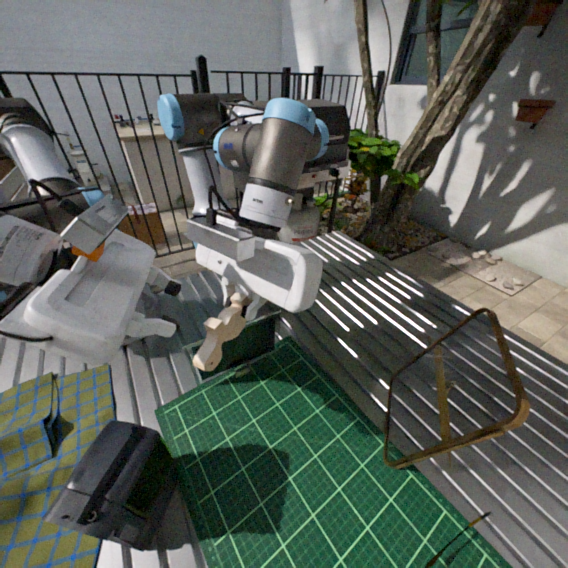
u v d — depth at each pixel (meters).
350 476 0.378
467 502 0.364
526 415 0.233
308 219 1.759
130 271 0.300
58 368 0.515
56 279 0.230
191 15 2.990
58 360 0.530
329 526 0.335
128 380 0.499
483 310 0.347
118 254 0.318
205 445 0.408
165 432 0.422
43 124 0.403
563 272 1.850
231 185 3.089
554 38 1.561
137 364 0.524
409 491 0.365
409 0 2.141
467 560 0.313
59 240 0.274
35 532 0.328
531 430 0.435
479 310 0.355
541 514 0.355
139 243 0.361
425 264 2.081
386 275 0.772
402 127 2.515
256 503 0.353
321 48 3.042
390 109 2.561
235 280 0.352
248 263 0.336
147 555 0.315
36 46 2.568
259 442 0.412
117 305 0.246
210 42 3.208
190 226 0.300
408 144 1.588
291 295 0.299
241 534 0.329
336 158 1.518
